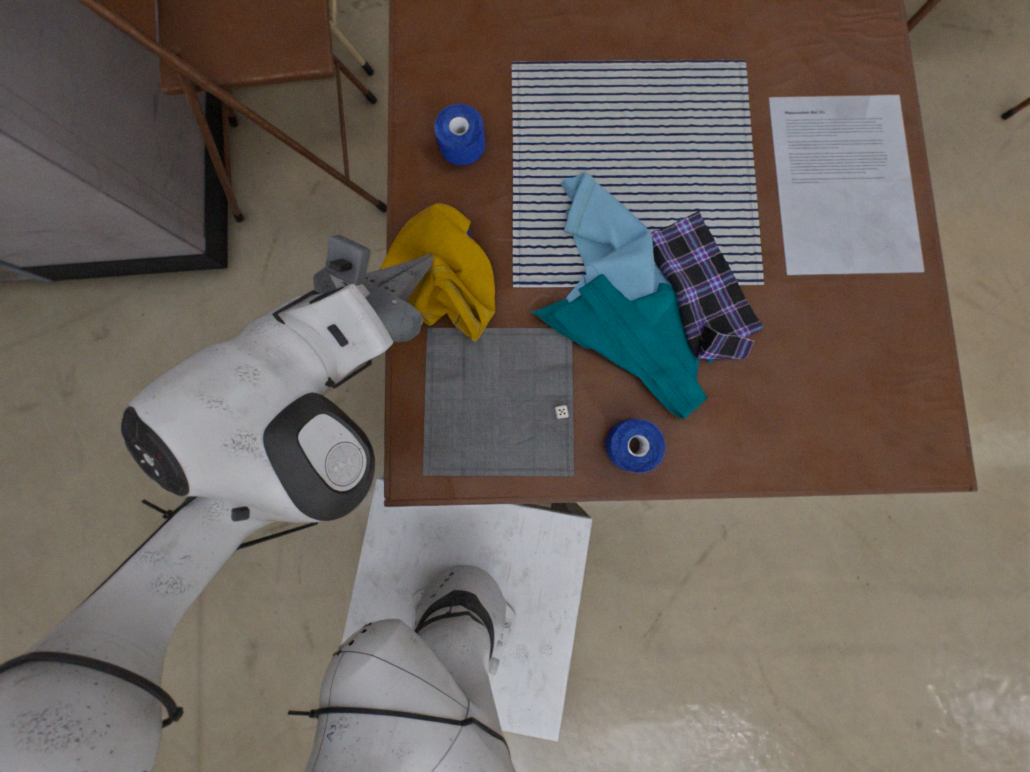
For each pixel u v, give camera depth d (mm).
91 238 1139
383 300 439
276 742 1204
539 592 742
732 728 1209
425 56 662
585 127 647
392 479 585
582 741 1205
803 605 1249
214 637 1237
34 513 1279
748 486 584
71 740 208
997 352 1340
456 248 569
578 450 590
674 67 659
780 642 1237
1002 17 1482
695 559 1264
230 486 301
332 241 379
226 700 1217
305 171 1411
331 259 387
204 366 297
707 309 609
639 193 634
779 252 625
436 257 564
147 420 267
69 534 1272
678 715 1213
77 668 235
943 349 607
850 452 590
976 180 1409
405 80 657
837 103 653
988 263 1375
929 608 1248
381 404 1319
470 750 382
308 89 1447
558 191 634
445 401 597
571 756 1200
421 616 649
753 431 593
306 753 1201
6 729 198
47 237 1118
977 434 1309
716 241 625
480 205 633
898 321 612
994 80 1453
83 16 945
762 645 1236
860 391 600
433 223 571
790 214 631
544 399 597
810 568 1261
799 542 1270
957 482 585
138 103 1076
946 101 1443
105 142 976
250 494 311
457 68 660
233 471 297
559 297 616
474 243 578
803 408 597
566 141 644
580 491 583
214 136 1355
